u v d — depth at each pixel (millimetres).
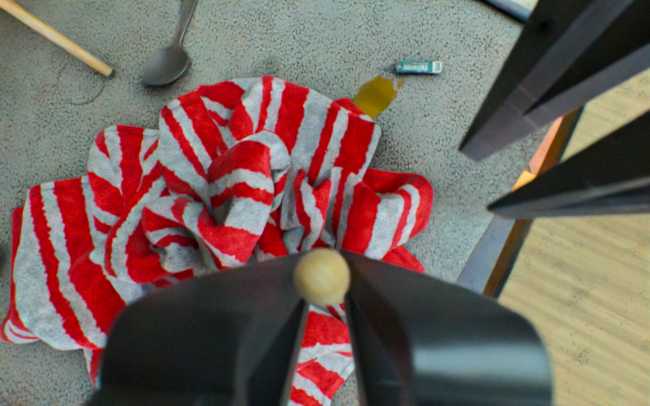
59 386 324
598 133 369
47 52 368
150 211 268
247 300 55
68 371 325
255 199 247
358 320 95
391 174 322
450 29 342
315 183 314
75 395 322
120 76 359
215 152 323
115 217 328
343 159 309
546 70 85
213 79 352
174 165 304
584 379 341
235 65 352
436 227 319
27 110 361
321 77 344
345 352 284
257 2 359
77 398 321
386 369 82
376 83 339
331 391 302
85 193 341
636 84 373
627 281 349
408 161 328
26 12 302
